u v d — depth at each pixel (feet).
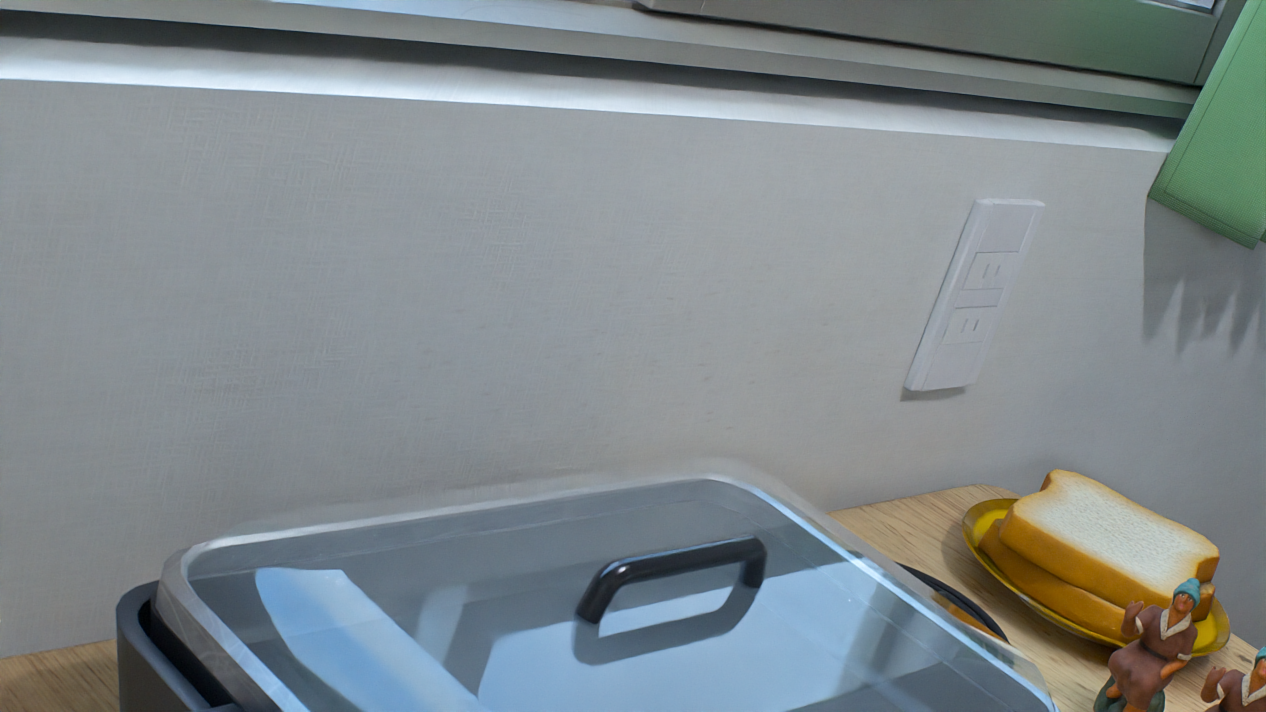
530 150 2.607
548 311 2.793
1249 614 5.850
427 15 2.496
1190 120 3.912
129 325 2.259
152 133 2.151
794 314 3.248
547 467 2.967
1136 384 4.389
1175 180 3.944
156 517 2.435
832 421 3.500
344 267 2.465
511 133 2.565
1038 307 3.861
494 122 2.533
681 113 2.807
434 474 2.786
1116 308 4.123
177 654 2.074
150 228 2.213
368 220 2.456
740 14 3.047
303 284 2.429
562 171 2.672
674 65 3.104
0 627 2.331
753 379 3.253
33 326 2.158
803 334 3.296
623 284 2.886
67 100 2.049
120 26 2.297
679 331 3.041
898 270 3.416
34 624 2.369
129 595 2.154
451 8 2.550
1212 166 3.911
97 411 2.285
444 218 2.552
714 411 3.216
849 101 3.302
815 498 3.589
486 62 2.713
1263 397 5.032
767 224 3.071
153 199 2.197
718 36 2.969
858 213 3.240
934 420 3.774
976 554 3.428
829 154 3.100
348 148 2.374
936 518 3.700
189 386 2.372
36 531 2.302
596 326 2.888
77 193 2.116
